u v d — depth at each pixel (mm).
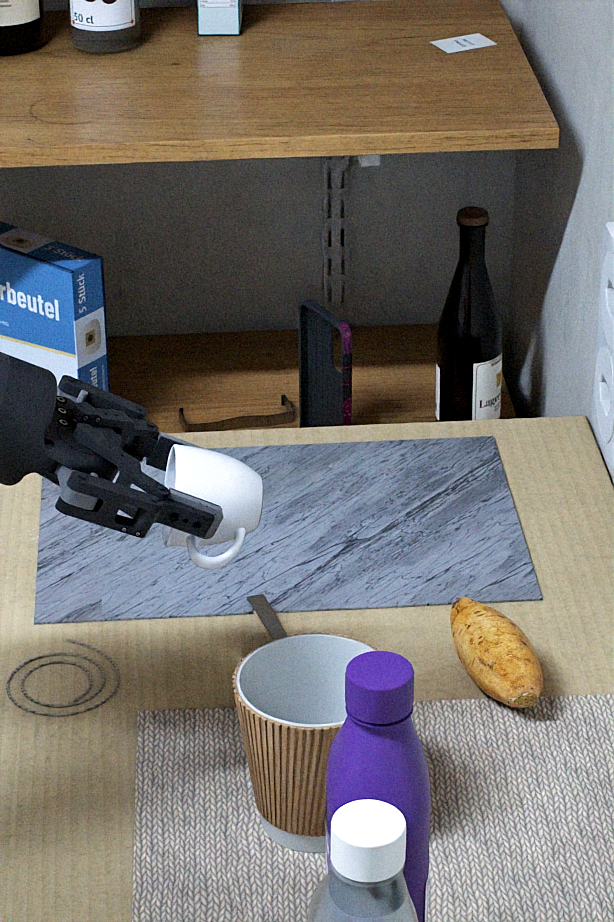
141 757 1489
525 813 1434
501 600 1655
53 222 2237
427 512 1765
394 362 2234
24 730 1523
